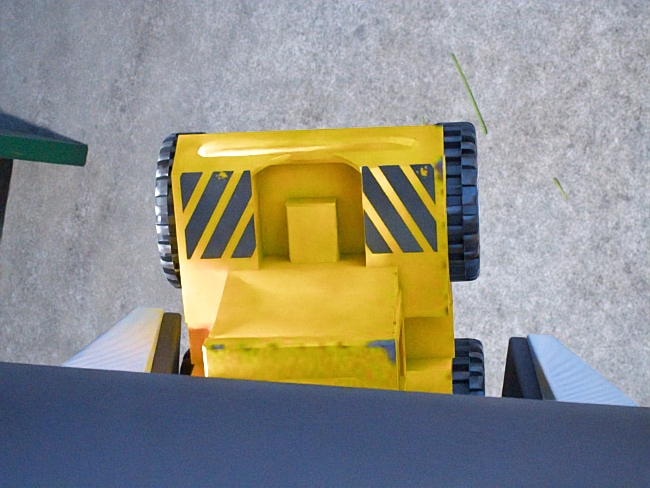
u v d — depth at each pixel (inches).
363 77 61.32
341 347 6.04
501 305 58.10
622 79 55.82
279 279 6.53
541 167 57.37
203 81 65.27
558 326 56.91
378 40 61.00
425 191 6.44
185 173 6.50
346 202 6.65
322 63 62.30
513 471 2.96
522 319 57.65
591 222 56.33
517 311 57.76
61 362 68.96
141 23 67.01
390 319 6.19
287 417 3.08
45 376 3.19
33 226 69.93
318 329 6.16
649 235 55.20
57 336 69.10
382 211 6.48
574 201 56.68
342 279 6.49
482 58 58.68
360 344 6.03
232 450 2.95
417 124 60.05
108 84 67.88
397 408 3.16
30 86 70.18
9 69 70.85
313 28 62.55
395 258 6.54
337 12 61.98
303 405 3.14
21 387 3.12
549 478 2.95
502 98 58.23
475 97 58.81
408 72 60.29
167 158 6.83
